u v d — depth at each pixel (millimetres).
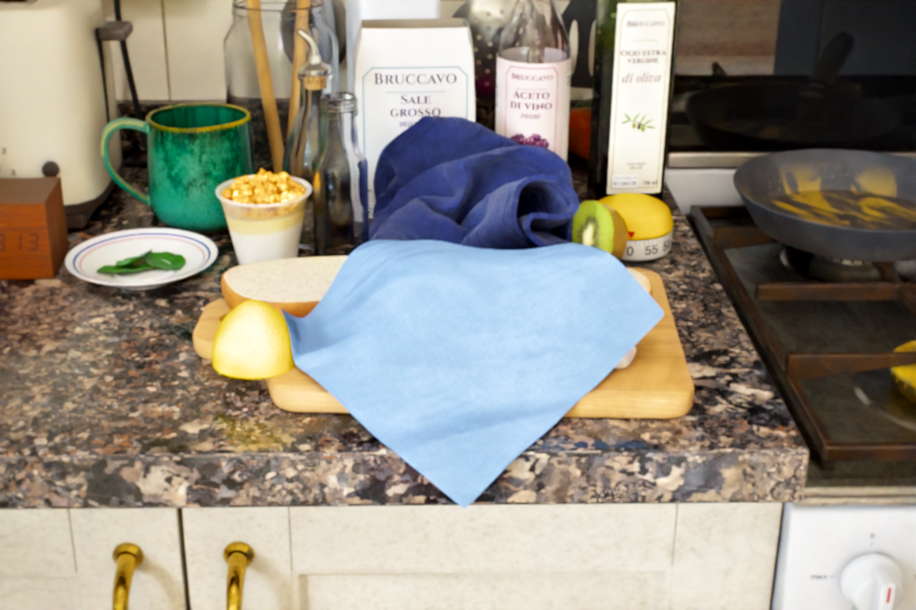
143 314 1011
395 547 905
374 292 899
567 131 1202
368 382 860
